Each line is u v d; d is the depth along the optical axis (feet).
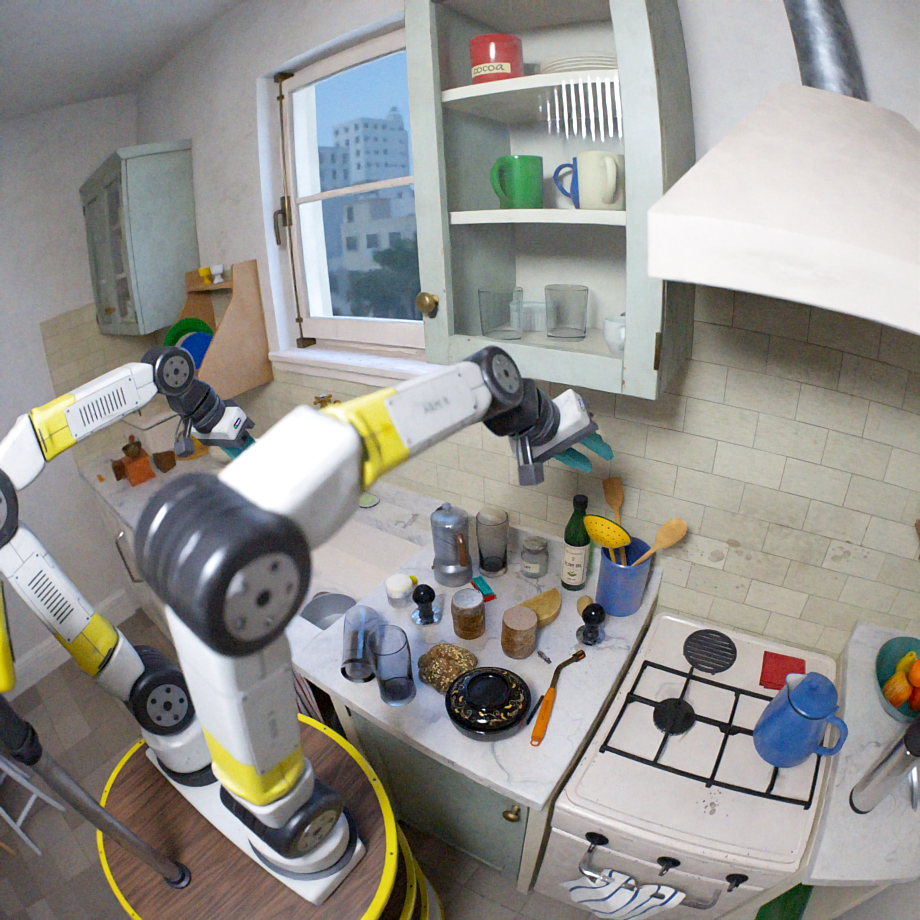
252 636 0.981
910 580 2.363
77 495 6.324
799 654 2.967
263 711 1.143
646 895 2.053
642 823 2.111
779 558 2.994
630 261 1.932
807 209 1.182
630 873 2.344
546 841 2.992
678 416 3.087
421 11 1.818
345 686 3.022
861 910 1.686
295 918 1.522
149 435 6.235
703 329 2.762
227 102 4.145
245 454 1.126
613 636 3.284
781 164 1.275
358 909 1.617
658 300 1.936
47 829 3.237
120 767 2.160
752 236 1.275
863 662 2.562
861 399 2.290
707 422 2.982
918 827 1.181
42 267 4.959
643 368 2.102
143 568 0.941
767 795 2.005
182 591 0.857
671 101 1.717
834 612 2.833
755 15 1.587
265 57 3.613
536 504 4.057
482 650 3.278
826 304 1.213
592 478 3.660
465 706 2.559
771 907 2.480
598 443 2.266
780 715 2.110
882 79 1.288
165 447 6.507
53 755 4.426
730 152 1.384
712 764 2.370
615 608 3.408
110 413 1.849
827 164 1.189
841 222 1.113
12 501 1.405
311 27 3.203
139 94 5.066
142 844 1.407
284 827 1.396
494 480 4.206
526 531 4.157
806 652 2.955
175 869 1.551
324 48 3.371
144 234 4.693
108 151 5.185
